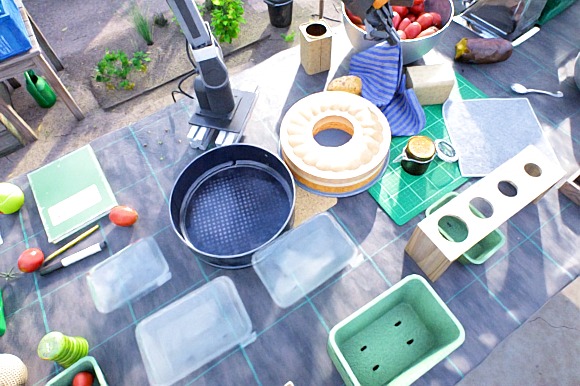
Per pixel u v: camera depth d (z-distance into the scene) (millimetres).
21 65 1713
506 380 1297
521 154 718
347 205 796
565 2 1077
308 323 669
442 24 1000
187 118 953
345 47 1077
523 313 660
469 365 619
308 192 814
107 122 2043
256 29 2402
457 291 688
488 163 832
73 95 2171
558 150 849
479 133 879
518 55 1027
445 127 896
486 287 689
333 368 628
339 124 887
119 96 2122
